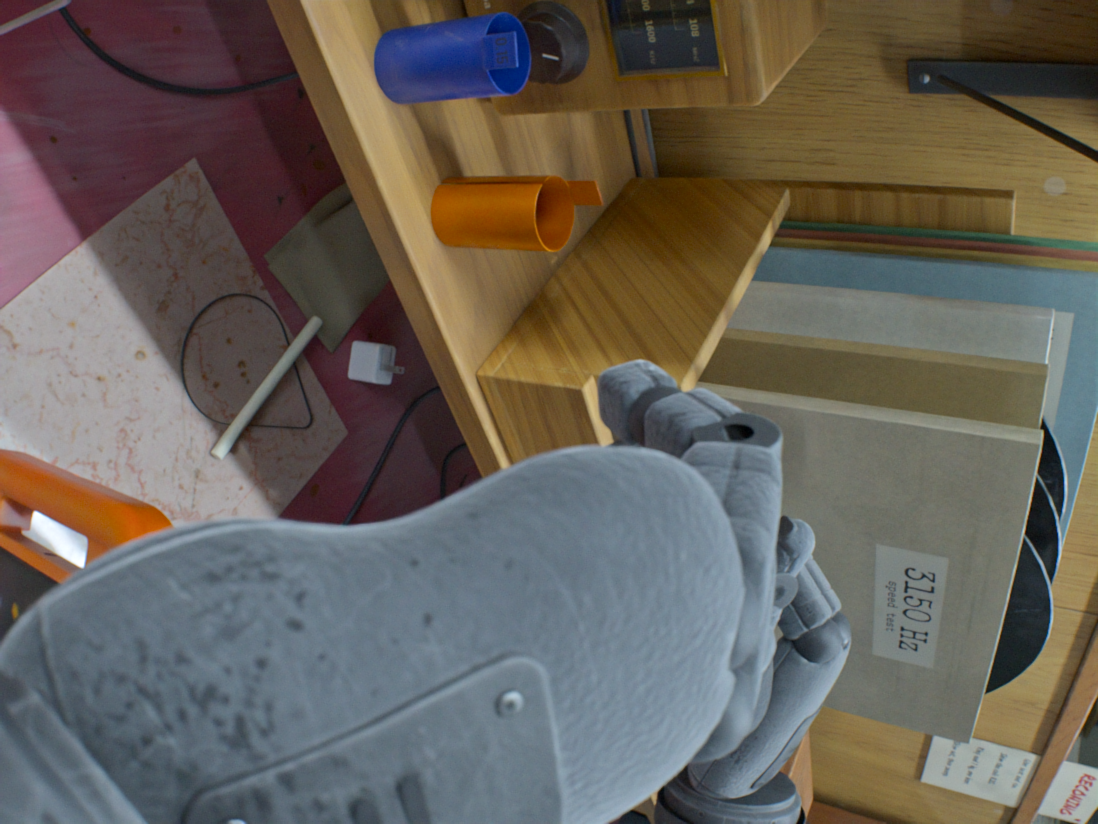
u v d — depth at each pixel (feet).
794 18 1.219
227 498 2.173
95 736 0.223
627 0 1.160
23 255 1.599
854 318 1.501
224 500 2.165
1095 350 1.424
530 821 0.310
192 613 0.242
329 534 0.282
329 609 0.257
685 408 0.527
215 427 2.109
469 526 0.295
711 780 1.043
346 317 2.448
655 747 0.345
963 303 1.384
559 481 0.311
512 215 1.244
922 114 1.610
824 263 1.595
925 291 1.526
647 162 1.979
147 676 0.230
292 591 0.254
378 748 0.255
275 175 2.162
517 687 0.281
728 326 1.664
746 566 0.392
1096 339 1.408
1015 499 1.214
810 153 1.800
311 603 0.255
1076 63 1.376
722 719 0.395
